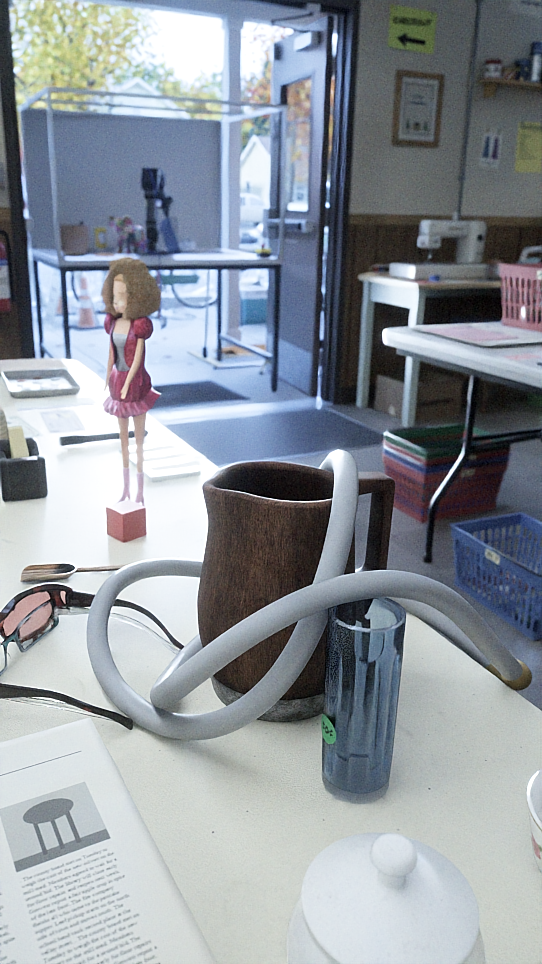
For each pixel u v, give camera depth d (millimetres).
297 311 4824
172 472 1107
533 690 1912
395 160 4316
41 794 465
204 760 548
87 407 1475
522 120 4609
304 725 587
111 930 379
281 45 4681
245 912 431
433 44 4202
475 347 2215
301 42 4282
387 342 2489
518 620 2174
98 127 4952
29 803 458
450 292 4623
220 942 413
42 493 1018
